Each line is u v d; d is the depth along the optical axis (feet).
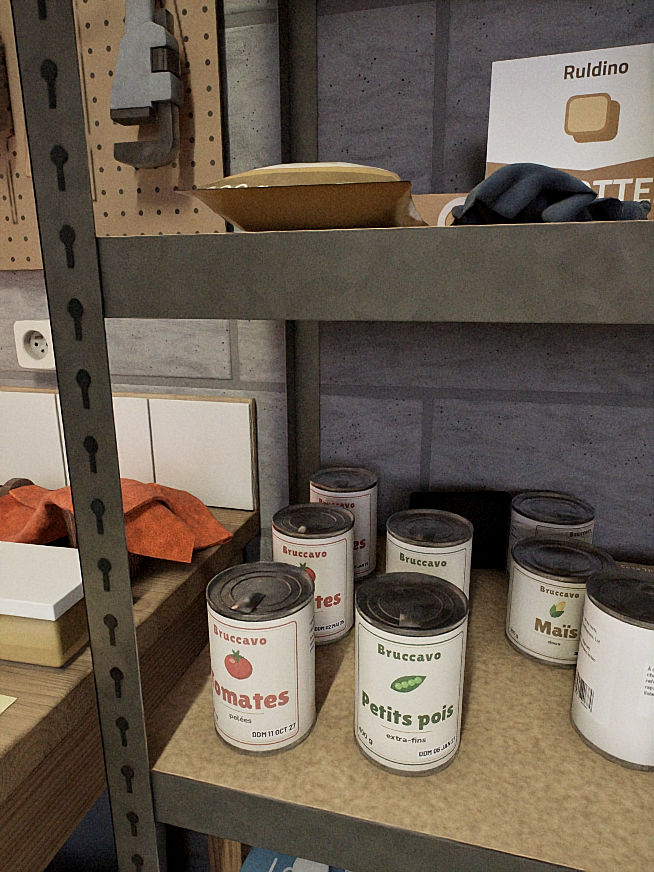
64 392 1.062
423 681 1.182
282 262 0.906
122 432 2.617
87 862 2.866
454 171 2.069
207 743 1.336
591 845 1.088
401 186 0.994
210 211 2.241
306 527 1.666
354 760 1.286
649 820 1.139
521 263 0.817
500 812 1.157
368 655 1.223
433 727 1.218
